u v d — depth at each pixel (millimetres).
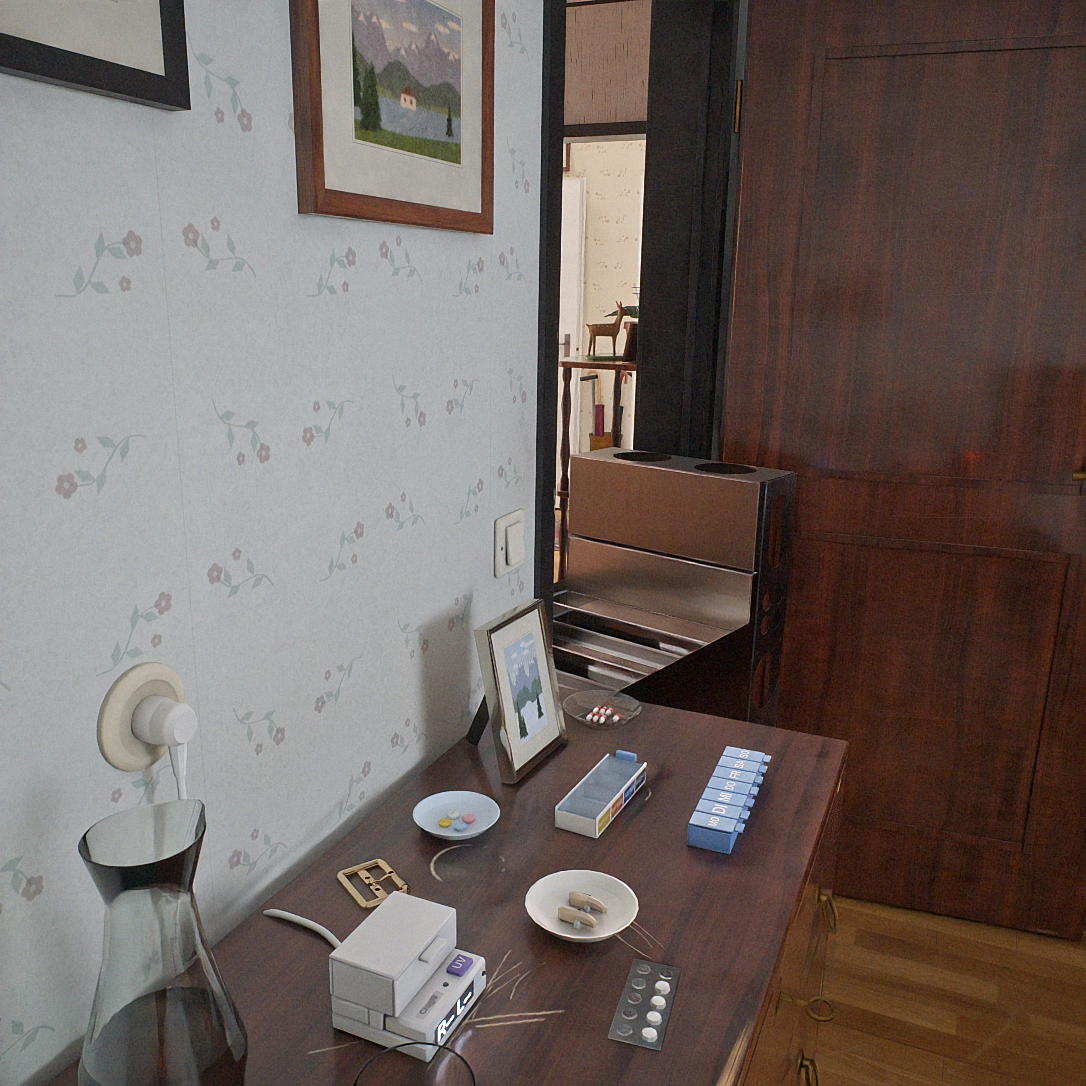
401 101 947
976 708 2118
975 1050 1861
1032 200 1860
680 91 2051
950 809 2189
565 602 2131
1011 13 1799
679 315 2159
